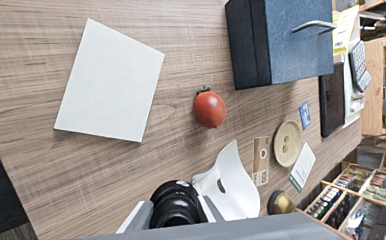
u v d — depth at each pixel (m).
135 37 0.222
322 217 1.967
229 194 0.300
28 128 0.172
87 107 0.189
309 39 0.293
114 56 0.201
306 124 0.482
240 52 0.287
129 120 0.214
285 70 0.260
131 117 0.215
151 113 0.240
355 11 0.436
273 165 0.409
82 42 0.183
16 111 0.167
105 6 0.202
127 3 0.214
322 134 0.530
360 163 3.178
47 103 0.179
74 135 0.194
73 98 0.182
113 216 0.222
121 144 0.221
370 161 3.035
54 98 0.182
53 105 0.182
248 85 0.288
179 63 0.258
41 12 0.172
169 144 0.258
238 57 0.294
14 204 0.642
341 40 0.432
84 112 0.188
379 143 2.861
